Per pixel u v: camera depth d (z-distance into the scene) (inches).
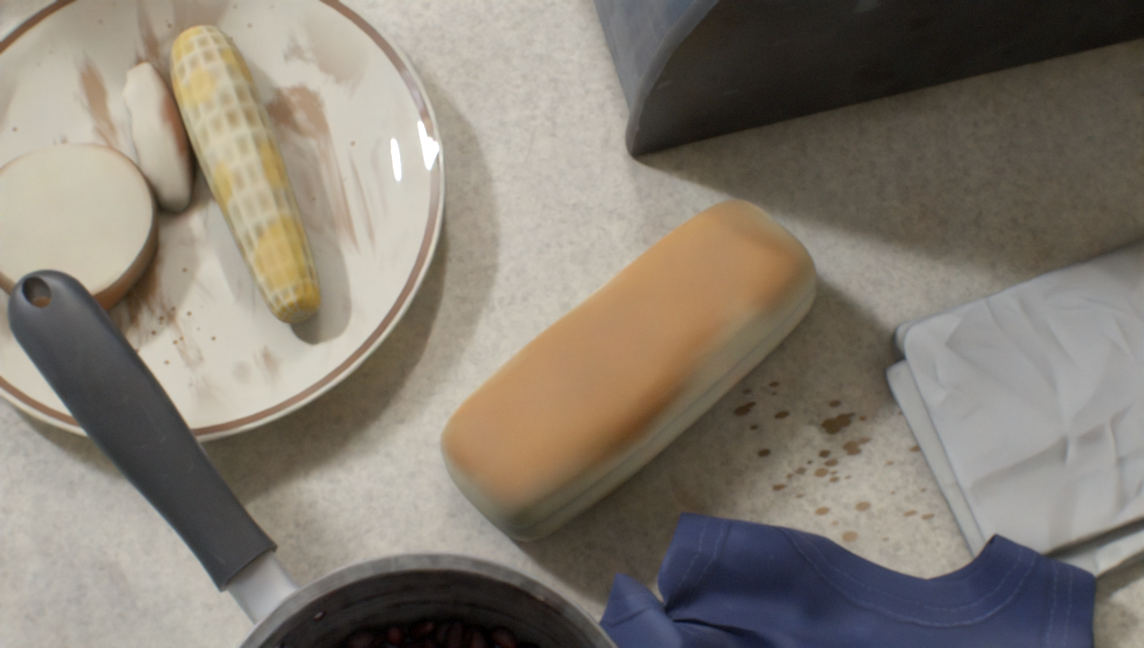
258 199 30.56
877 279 31.54
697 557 28.92
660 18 30.14
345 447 30.45
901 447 30.49
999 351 30.73
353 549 29.84
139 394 27.51
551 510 28.63
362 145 31.97
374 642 28.73
